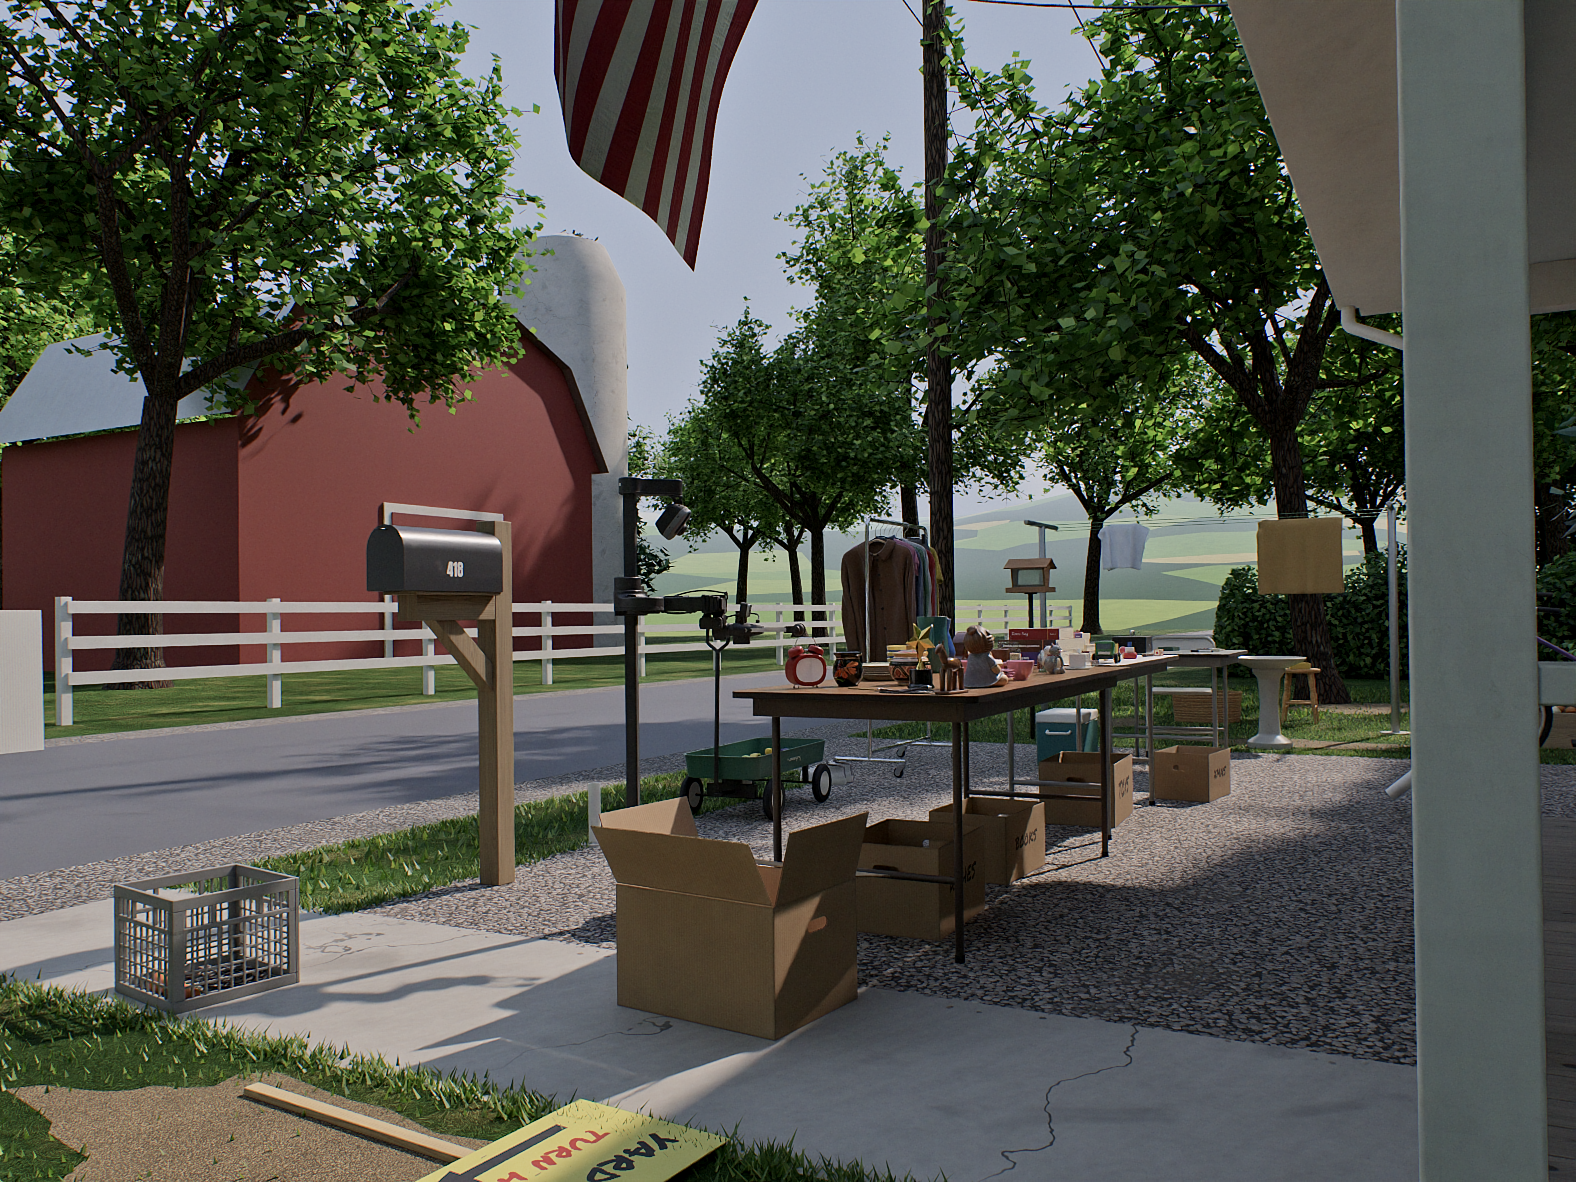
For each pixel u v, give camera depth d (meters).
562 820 5.774
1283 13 3.008
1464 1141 1.182
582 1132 2.210
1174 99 12.192
